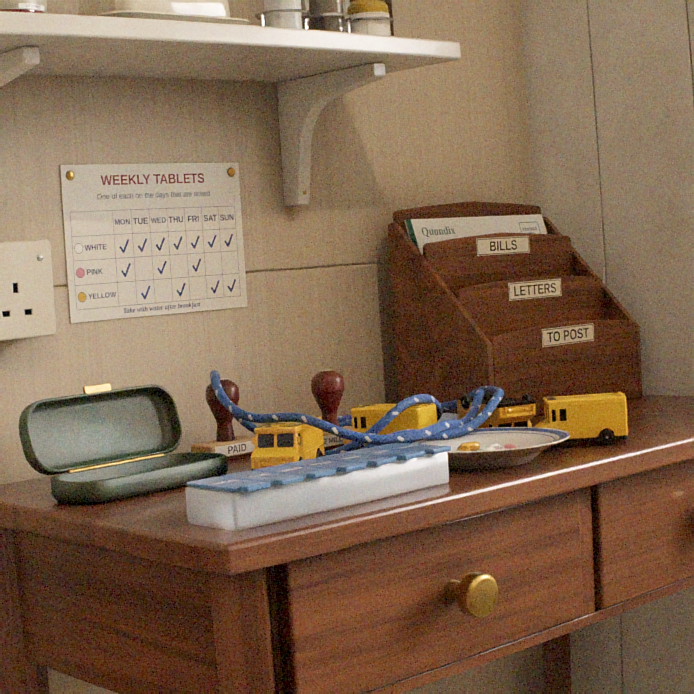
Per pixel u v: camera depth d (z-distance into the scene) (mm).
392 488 1045
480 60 1676
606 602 1202
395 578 1033
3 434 1260
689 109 1556
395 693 1042
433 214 1561
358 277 1546
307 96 1431
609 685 1717
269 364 1464
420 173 1609
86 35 1089
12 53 1113
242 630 944
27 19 1053
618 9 1614
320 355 1511
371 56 1315
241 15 1436
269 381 1464
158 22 1133
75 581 1116
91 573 1096
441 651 1066
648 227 1615
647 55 1590
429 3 1618
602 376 1545
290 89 1449
